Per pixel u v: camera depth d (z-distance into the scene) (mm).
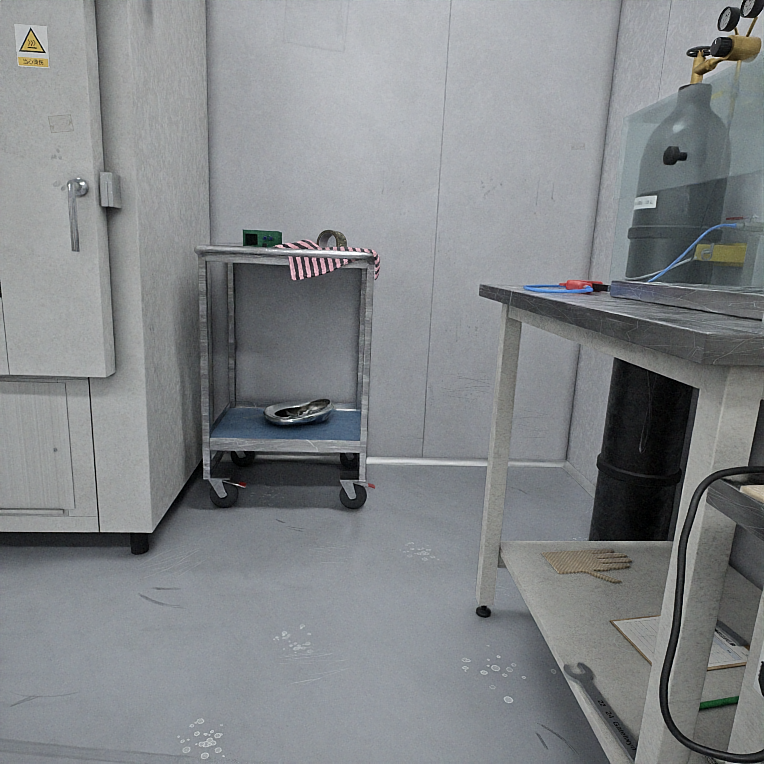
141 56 1438
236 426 2135
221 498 2035
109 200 1381
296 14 2119
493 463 1375
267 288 2334
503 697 1203
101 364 1446
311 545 1791
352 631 1391
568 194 2343
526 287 1140
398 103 2215
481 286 1326
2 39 1270
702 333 516
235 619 1415
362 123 2221
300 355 2406
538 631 1424
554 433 2574
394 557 1743
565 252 2395
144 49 1458
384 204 2296
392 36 2161
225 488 2001
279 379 2422
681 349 546
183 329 1906
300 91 2179
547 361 2495
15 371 1434
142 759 1016
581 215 2366
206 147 2150
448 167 2283
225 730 1087
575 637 1096
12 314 1403
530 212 2347
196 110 1989
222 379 2403
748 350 516
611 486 1662
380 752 1055
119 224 1447
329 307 2370
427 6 2147
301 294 2350
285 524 1920
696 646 621
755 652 533
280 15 2116
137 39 1407
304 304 2360
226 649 1307
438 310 2408
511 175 2308
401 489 2255
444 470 2479
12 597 1458
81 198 1356
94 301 1411
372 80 2190
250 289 2330
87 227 1371
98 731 1070
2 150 1320
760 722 524
